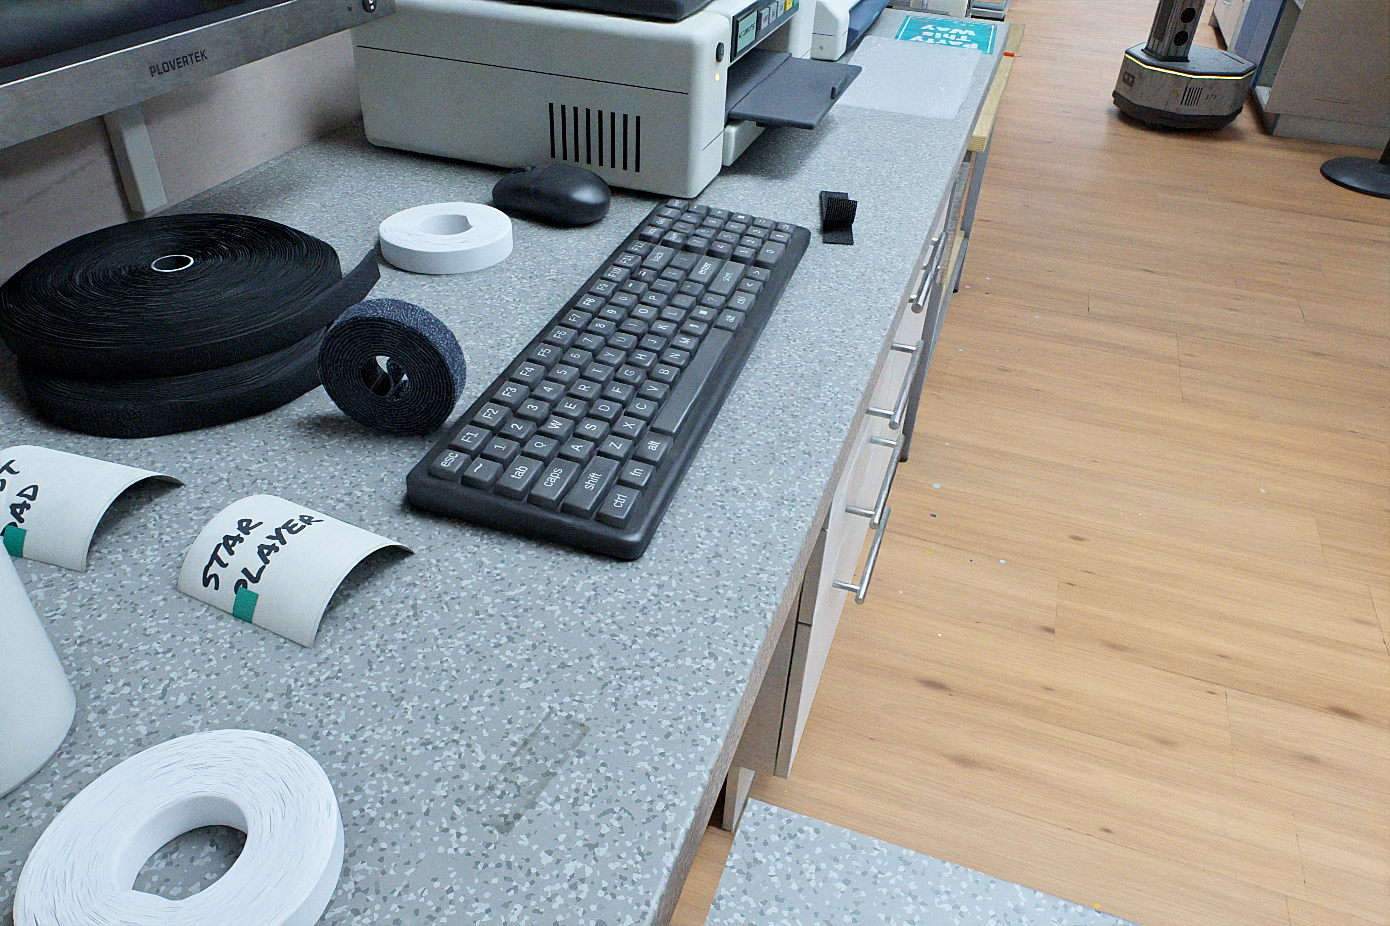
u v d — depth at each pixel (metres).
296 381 0.614
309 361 0.620
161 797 0.366
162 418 0.579
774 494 0.563
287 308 0.626
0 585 0.364
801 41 1.140
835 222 0.886
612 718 0.430
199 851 0.372
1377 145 4.126
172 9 0.624
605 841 0.382
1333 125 4.139
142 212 0.816
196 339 0.591
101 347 0.578
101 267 0.652
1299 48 4.030
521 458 0.542
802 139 1.073
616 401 0.599
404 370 0.565
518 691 0.440
